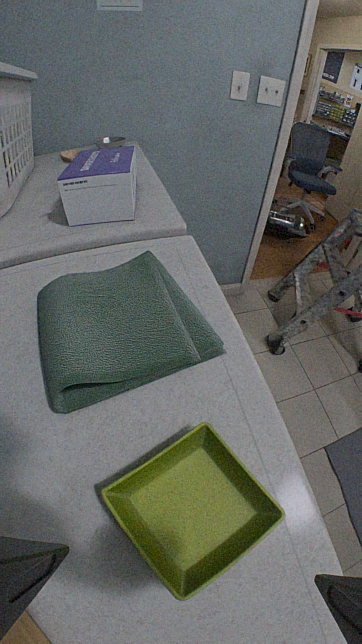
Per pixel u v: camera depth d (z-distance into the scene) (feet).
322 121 10.150
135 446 0.557
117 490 0.452
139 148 2.120
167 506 0.465
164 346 0.685
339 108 9.220
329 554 0.403
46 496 0.461
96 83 1.805
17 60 1.309
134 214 1.150
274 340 4.449
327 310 3.554
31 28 1.103
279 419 0.615
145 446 0.558
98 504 0.468
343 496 3.022
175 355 0.670
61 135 2.160
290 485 0.511
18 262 1.022
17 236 1.077
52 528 0.420
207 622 0.321
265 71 1.998
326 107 9.054
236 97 2.251
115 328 0.709
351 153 6.675
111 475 0.510
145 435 0.575
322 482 3.179
